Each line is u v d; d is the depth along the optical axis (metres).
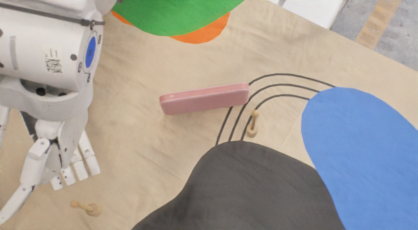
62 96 0.378
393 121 0.721
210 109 0.737
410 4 1.654
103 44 0.792
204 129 0.724
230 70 0.765
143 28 0.803
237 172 0.694
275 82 0.754
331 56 0.771
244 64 0.769
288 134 0.717
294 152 0.704
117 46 0.790
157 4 0.823
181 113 0.730
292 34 0.790
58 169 0.468
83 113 0.485
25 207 0.682
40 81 0.349
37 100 0.371
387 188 0.679
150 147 0.714
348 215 0.665
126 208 0.677
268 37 0.789
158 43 0.790
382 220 0.661
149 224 0.666
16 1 0.323
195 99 0.675
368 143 0.707
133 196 0.684
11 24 0.321
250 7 0.815
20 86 0.375
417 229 0.655
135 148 0.714
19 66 0.333
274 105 0.737
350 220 0.662
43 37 0.323
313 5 1.219
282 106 0.736
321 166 0.695
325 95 0.742
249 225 0.662
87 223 0.670
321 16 1.205
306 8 1.216
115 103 0.746
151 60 0.777
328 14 1.207
